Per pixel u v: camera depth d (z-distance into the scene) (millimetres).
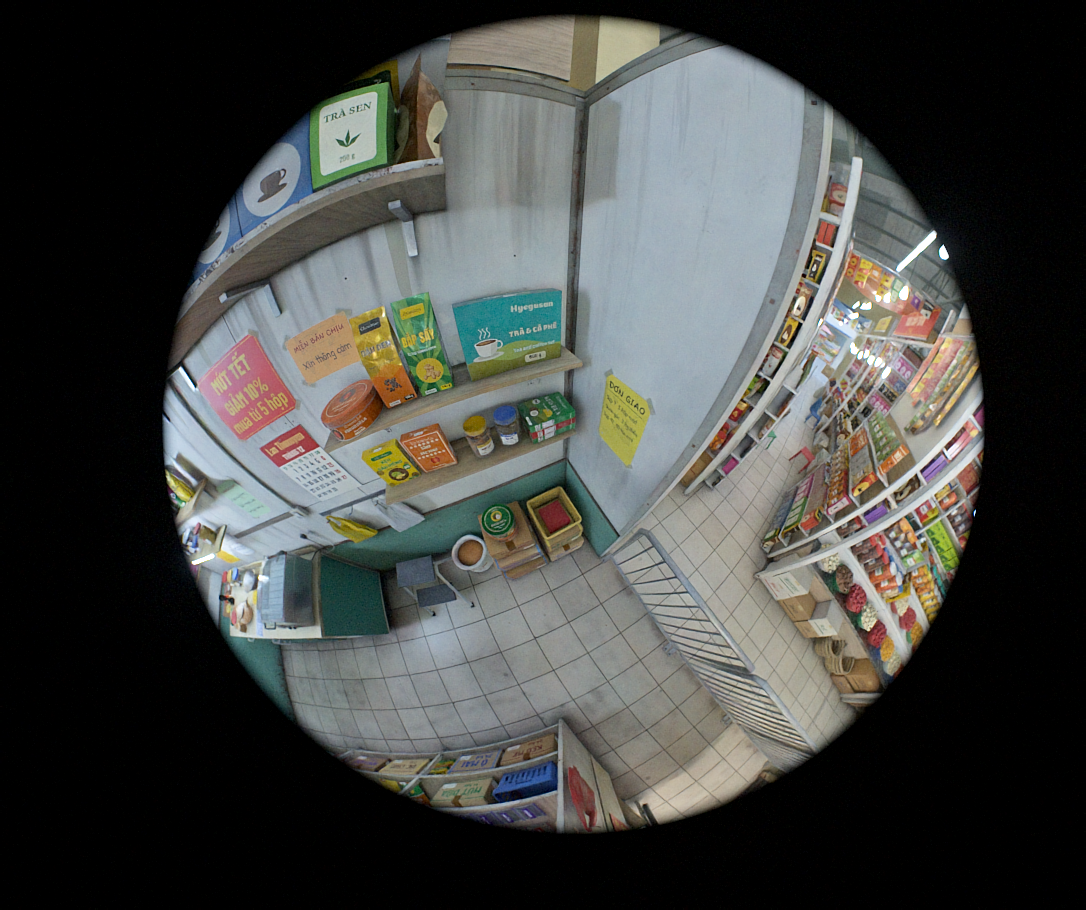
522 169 309
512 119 180
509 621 1162
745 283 228
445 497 1035
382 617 850
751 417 1182
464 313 425
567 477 1544
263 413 242
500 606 1240
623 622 1193
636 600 1319
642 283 415
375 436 598
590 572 1498
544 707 671
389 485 621
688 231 261
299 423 364
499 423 727
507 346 548
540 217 437
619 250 422
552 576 1461
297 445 382
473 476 1047
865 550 500
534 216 428
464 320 436
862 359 2767
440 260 399
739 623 1030
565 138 265
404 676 611
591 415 882
